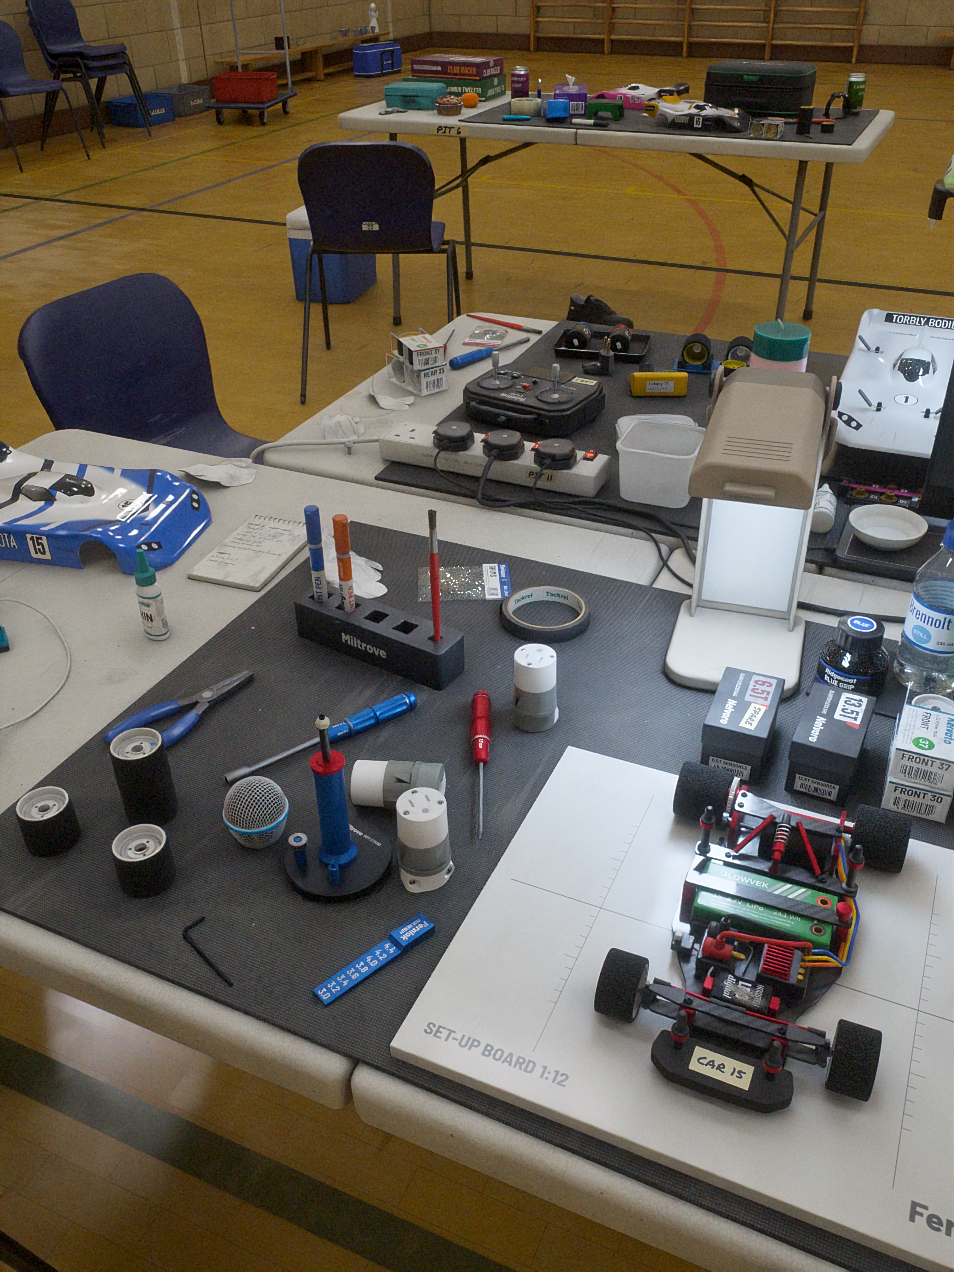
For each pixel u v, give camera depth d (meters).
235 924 0.794
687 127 3.516
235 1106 1.490
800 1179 0.619
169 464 1.461
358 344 4.063
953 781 0.850
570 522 1.321
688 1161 0.628
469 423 1.553
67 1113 1.483
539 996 0.724
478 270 4.861
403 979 0.752
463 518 1.322
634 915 0.781
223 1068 1.539
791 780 0.898
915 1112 0.652
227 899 0.814
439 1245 1.331
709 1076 0.655
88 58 7.275
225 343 4.091
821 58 10.896
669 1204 0.624
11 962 0.806
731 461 0.779
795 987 0.708
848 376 1.396
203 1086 1.515
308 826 0.864
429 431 1.447
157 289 2.084
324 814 0.802
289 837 0.824
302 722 0.990
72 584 1.205
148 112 7.699
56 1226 1.357
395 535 1.280
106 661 1.081
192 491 1.326
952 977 0.733
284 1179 1.402
